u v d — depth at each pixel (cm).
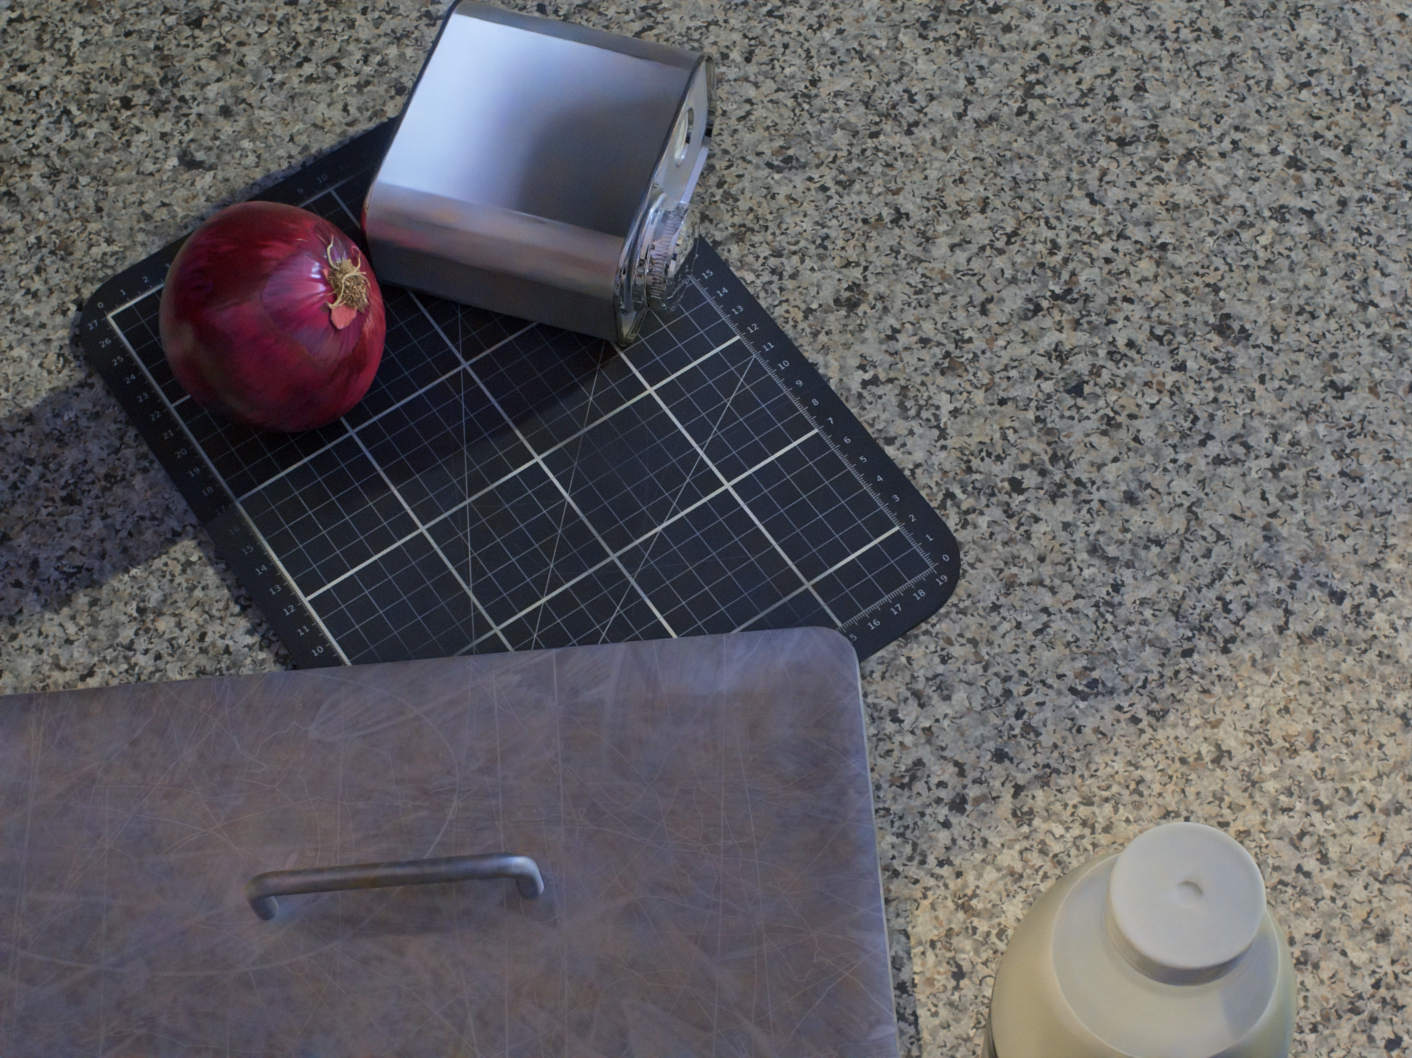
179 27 106.0
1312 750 90.0
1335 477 94.8
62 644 93.3
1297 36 104.1
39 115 104.2
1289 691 91.0
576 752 89.9
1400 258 99.1
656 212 94.6
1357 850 88.2
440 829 88.8
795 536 94.1
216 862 88.6
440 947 86.9
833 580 93.3
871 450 95.6
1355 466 95.0
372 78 104.5
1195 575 93.2
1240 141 101.8
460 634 92.7
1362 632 92.0
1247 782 89.5
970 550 93.9
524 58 96.9
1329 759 89.8
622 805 89.0
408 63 104.8
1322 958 86.5
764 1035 85.1
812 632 91.4
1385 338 97.5
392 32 105.5
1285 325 97.9
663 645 91.4
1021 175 101.3
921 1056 85.5
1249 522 94.1
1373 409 96.1
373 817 89.1
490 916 87.4
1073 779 89.8
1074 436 95.9
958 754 90.3
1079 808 89.3
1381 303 98.2
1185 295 98.6
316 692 91.2
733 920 86.9
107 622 93.7
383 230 94.8
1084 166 101.4
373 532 94.7
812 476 95.2
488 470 95.7
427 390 97.4
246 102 104.1
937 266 99.5
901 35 104.6
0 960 87.3
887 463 95.4
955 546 93.7
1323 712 90.6
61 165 103.0
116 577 94.5
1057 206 100.6
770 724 90.1
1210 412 96.2
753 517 94.5
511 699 90.8
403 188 94.4
